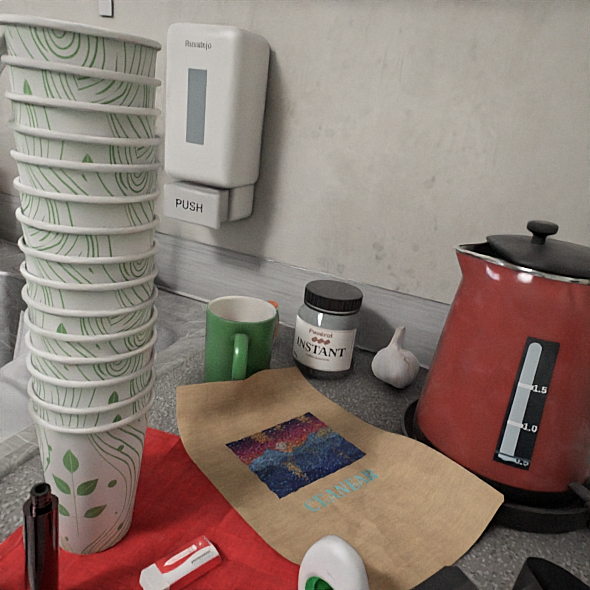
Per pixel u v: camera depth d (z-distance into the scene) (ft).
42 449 1.129
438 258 2.188
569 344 1.348
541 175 1.949
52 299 0.979
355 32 2.105
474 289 1.474
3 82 3.015
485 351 1.438
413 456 1.592
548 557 1.382
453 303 1.569
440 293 2.223
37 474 1.449
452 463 1.519
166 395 1.872
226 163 2.170
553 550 1.406
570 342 1.347
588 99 1.834
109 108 0.872
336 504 1.445
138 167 0.941
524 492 1.452
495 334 1.416
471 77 1.967
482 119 1.985
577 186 1.910
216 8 2.338
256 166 2.364
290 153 2.358
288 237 2.473
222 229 2.627
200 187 2.269
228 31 2.017
